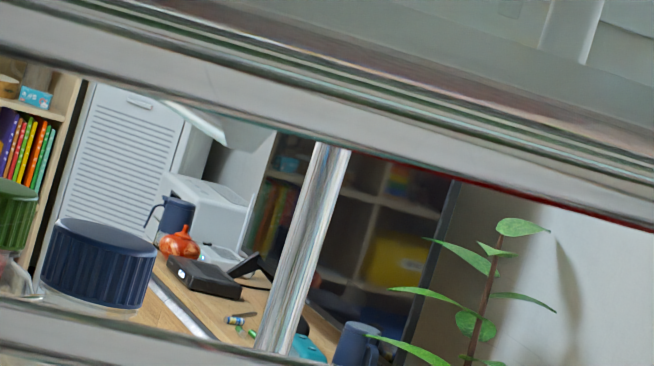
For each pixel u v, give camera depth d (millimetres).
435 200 3222
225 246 4264
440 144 162
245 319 3606
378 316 3326
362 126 159
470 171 165
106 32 148
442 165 164
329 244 3621
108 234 492
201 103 153
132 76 150
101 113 4728
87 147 4742
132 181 4717
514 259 3317
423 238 3160
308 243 832
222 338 3398
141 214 4715
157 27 177
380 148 161
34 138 4723
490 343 3323
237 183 4817
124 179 4722
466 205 3550
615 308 2956
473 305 3422
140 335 156
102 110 4727
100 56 148
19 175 4670
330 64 213
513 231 3005
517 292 3276
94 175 4741
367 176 3527
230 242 4267
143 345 156
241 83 154
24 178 4720
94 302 480
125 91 4709
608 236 3031
